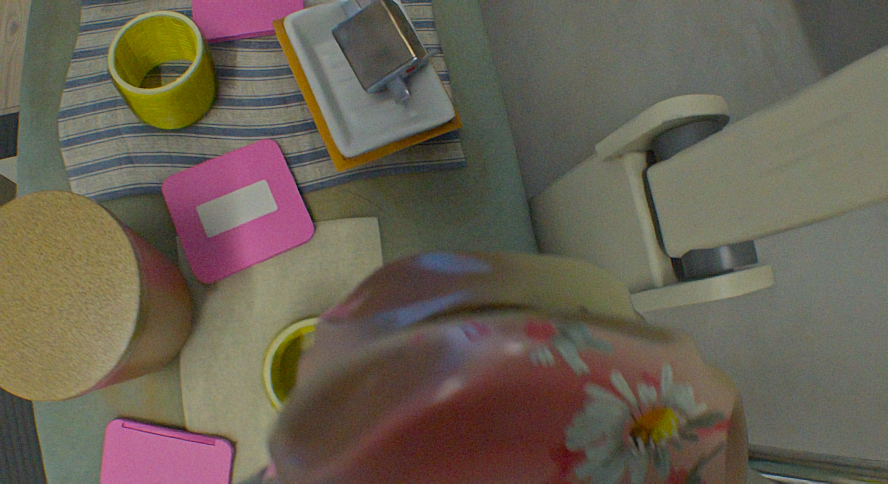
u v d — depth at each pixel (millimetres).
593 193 351
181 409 324
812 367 349
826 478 249
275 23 347
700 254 264
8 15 1134
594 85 581
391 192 391
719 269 257
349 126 364
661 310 527
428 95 367
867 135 166
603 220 344
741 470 72
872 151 165
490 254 109
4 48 1119
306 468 67
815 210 195
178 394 326
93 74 345
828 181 186
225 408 330
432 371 65
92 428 305
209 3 370
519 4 716
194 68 308
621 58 524
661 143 279
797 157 199
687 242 269
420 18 424
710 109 262
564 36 621
